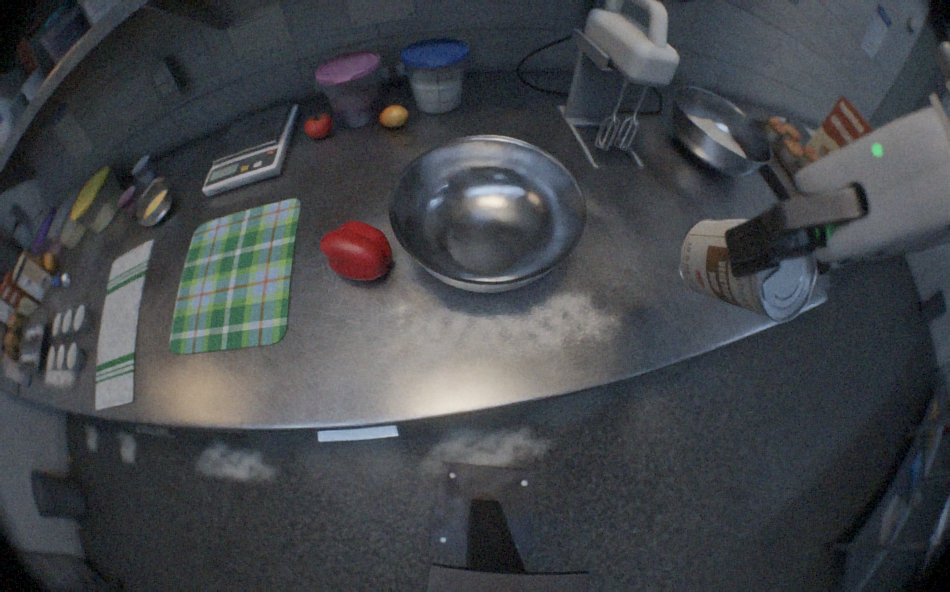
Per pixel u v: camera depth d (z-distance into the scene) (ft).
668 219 1.631
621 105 2.137
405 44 1.966
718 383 4.024
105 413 1.000
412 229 1.412
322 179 1.726
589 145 1.879
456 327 1.344
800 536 2.564
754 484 3.237
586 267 1.481
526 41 2.085
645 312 1.382
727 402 3.882
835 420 3.468
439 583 1.011
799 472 3.170
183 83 1.538
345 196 1.662
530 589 0.998
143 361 1.187
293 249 1.497
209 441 3.483
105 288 1.379
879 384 3.601
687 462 3.534
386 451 3.672
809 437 3.427
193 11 0.945
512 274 1.405
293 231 1.547
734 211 1.697
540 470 3.597
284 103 2.133
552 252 1.393
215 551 2.669
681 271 0.818
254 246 1.507
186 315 1.317
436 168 1.465
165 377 1.165
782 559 2.442
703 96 1.867
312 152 1.842
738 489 3.244
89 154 1.473
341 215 1.603
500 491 3.444
